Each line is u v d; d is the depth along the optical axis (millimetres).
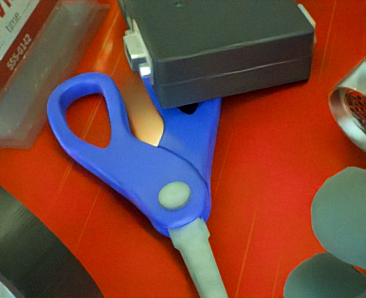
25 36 371
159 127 324
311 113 304
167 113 315
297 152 293
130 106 339
